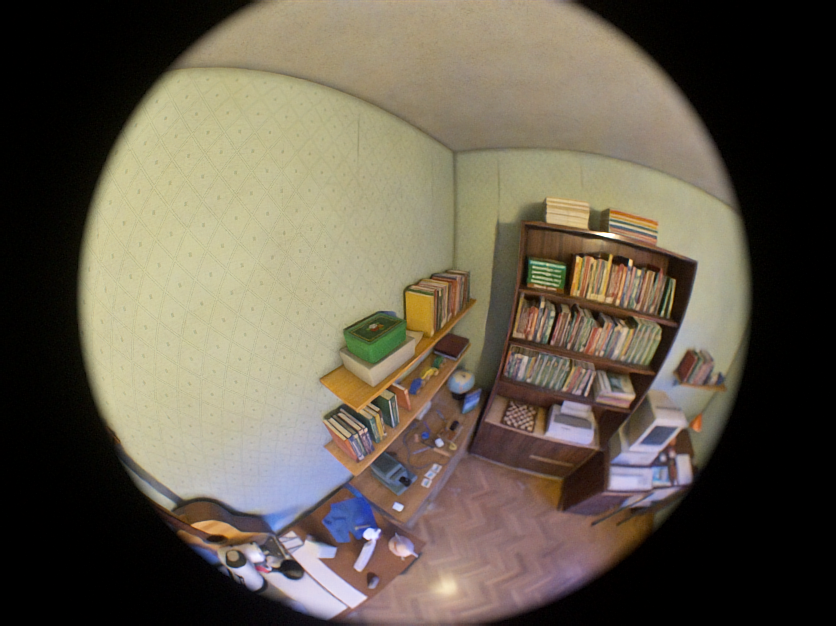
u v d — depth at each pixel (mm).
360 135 554
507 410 1302
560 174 814
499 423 1212
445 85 420
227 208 302
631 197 581
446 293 959
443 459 973
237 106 202
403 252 911
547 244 987
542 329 950
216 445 280
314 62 236
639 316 548
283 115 318
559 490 914
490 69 300
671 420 305
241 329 389
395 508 648
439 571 446
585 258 721
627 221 512
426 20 138
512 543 578
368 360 609
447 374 1151
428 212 1020
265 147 324
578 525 477
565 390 926
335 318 661
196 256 263
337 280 642
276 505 408
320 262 573
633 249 655
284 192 418
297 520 480
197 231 252
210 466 235
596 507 450
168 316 211
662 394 511
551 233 953
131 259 109
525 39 140
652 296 515
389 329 670
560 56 148
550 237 964
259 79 198
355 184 607
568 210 652
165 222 173
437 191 1055
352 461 612
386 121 623
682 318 356
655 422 388
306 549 255
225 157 249
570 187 808
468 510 983
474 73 335
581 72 167
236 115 215
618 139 385
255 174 333
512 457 1233
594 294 734
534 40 132
